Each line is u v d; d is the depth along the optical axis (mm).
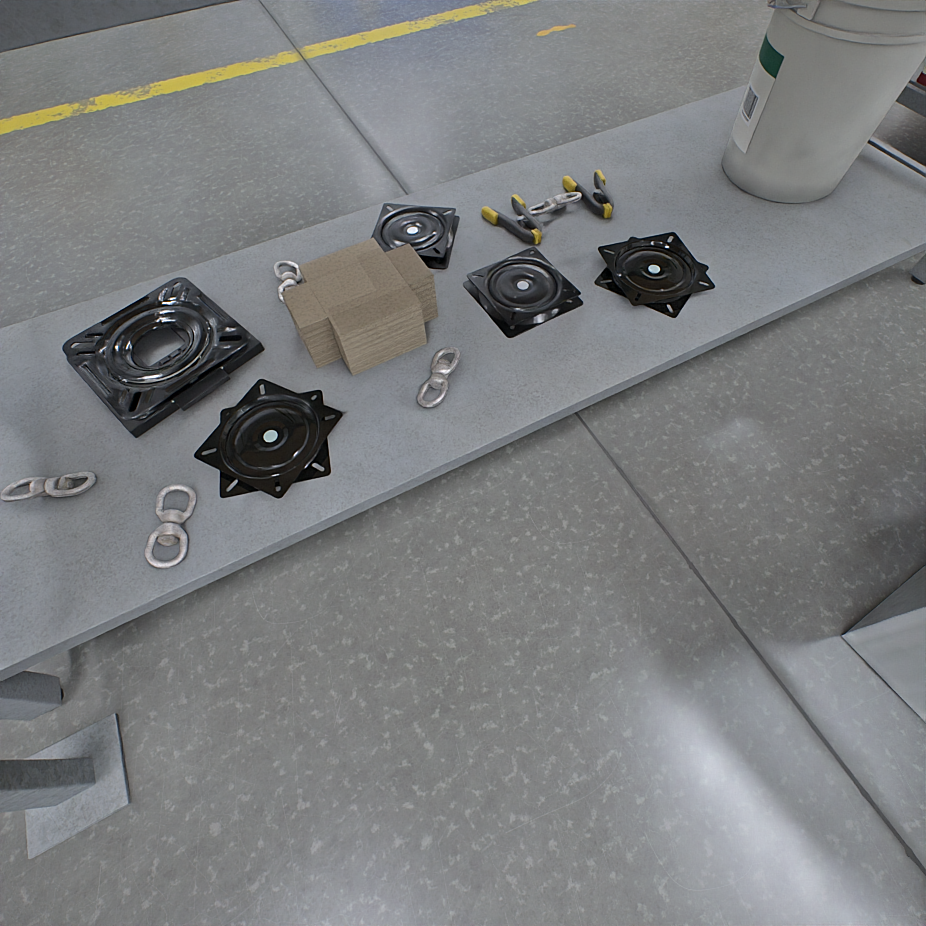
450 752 806
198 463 839
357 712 836
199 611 920
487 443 850
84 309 1019
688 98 1764
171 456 846
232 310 1010
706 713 828
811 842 744
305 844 751
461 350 949
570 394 896
